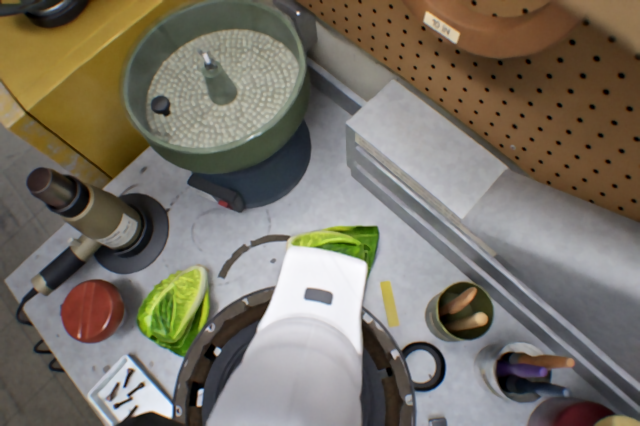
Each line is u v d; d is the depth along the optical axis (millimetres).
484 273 618
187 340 671
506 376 578
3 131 1918
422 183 547
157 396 661
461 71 505
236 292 712
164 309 629
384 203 743
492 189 536
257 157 558
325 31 738
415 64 564
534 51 310
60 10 659
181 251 741
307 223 746
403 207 658
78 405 1497
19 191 1805
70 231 764
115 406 647
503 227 491
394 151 564
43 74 618
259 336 299
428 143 565
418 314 686
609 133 403
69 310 627
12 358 1564
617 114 380
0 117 600
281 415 195
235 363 565
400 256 719
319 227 743
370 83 759
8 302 1639
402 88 595
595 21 85
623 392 532
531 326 643
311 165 783
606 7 81
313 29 742
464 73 504
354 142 609
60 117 651
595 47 348
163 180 788
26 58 629
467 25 342
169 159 560
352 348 301
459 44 361
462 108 559
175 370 674
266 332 297
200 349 550
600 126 406
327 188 766
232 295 711
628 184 431
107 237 650
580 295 432
